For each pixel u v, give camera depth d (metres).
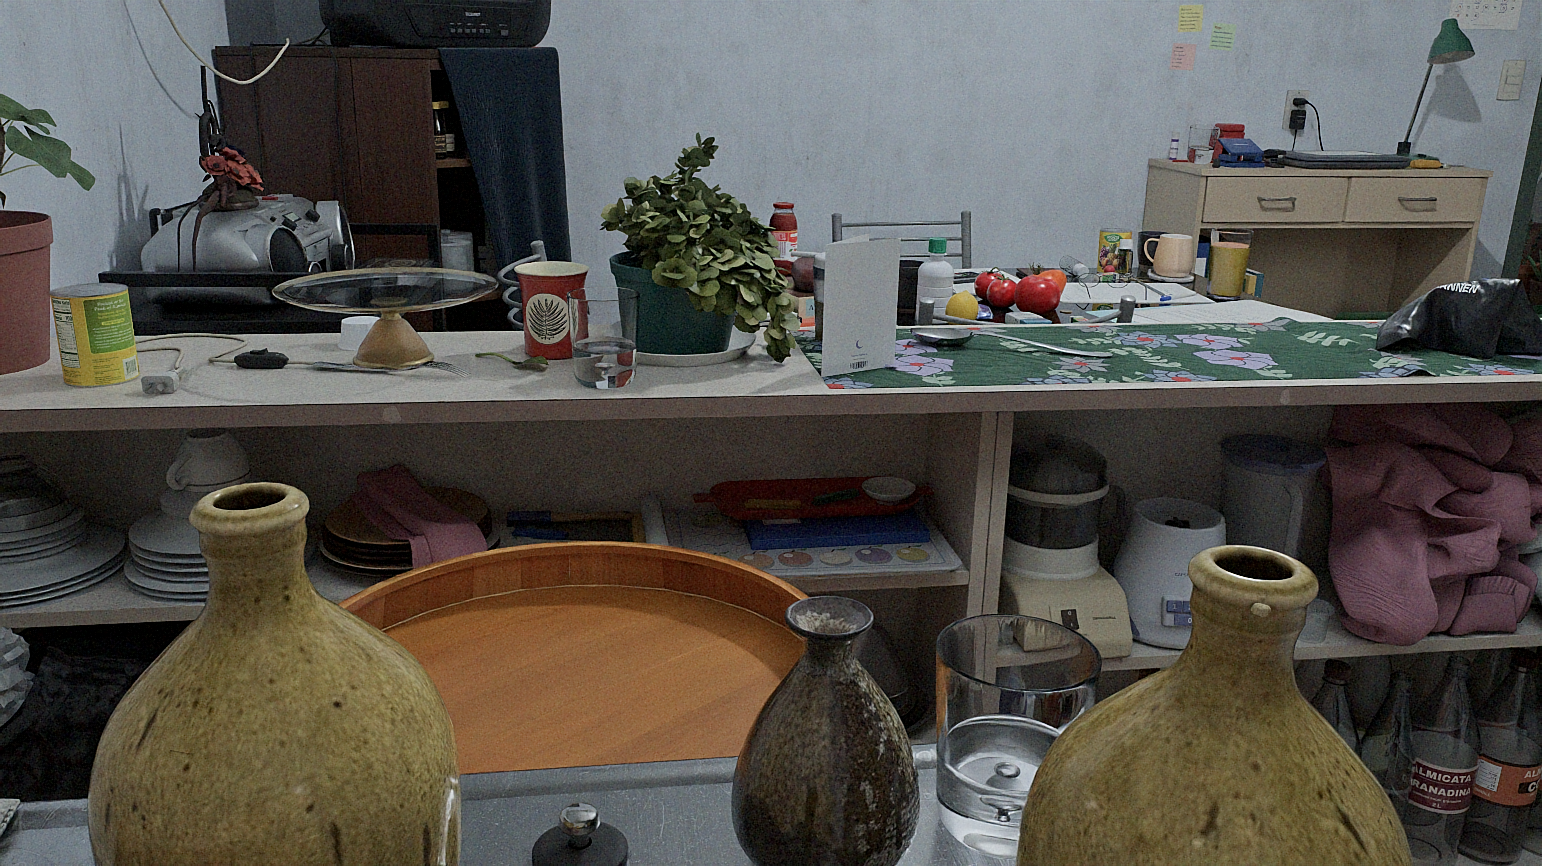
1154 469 1.776
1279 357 1.551
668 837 0.621
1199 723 0.419
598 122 3.455
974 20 3.521
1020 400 1.383
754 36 3.446
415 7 2.732
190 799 0.435
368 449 1.598
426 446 1.608
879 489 1.675
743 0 3.412
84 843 0.608
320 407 1.281
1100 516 1.786
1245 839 0.398
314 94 2.737
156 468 1.566
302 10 3.257
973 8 3.510
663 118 3.478
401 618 1.086
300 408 1.278
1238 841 0.398
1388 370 1.493
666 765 0.677
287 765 0.443
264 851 0.436
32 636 1.410
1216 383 1.426
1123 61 3.620
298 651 0.464
